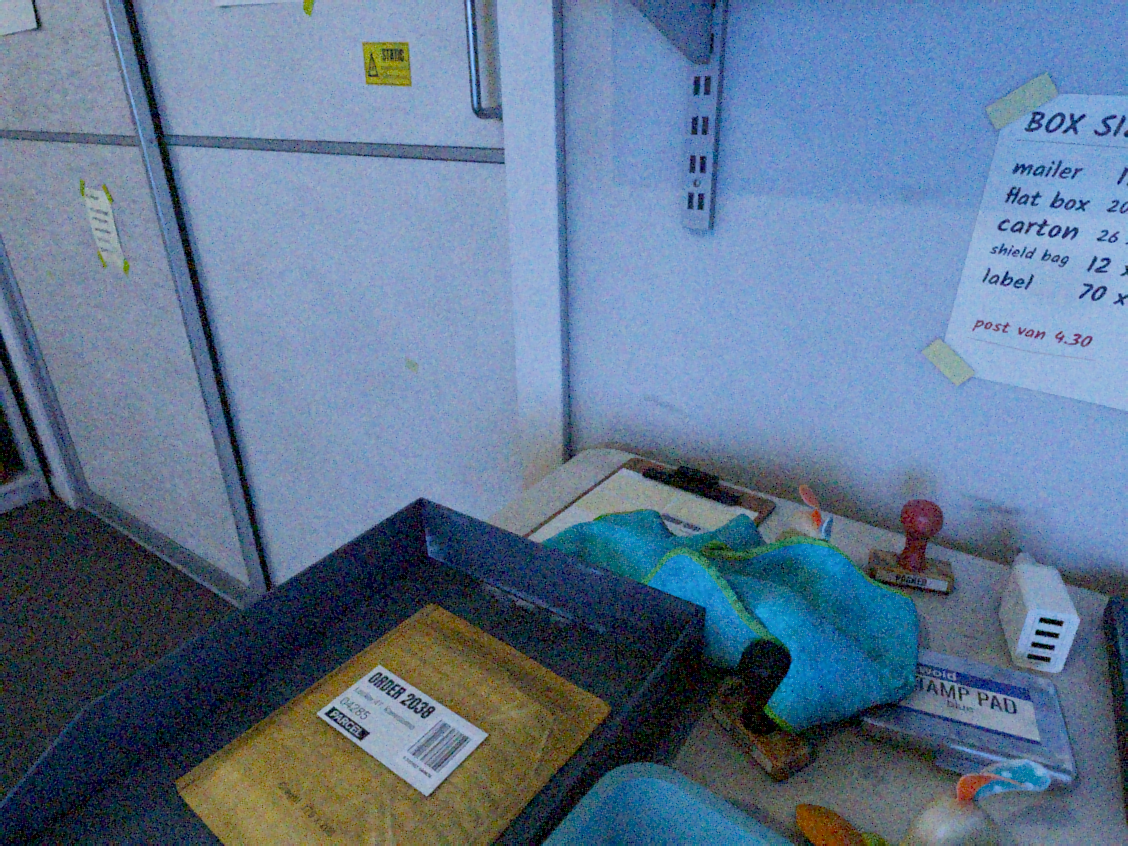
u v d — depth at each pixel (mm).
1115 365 529
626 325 769
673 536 607
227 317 1366
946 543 651
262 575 1641
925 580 559
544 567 528
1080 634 519
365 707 441
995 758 409
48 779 387
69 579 1817
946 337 589
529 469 912
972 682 457
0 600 1748
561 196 748
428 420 1122
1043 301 540
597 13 664
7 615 1697
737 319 692
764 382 699
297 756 415
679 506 679
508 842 380
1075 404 554
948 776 418
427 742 416
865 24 544
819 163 599
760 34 590
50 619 1681
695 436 769
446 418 1095
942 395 608
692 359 737
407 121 927
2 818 372
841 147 585
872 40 545
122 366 1641
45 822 391
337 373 1220
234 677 472
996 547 627
